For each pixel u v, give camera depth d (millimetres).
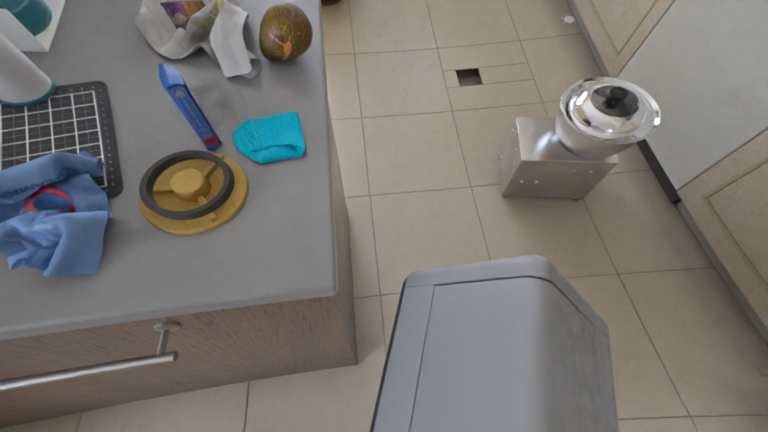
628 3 1672
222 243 484
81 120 567
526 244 1490
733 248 1312
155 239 485
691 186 1426
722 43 1306
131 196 514
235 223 498
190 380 1037
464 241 1489
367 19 2130
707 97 1354
